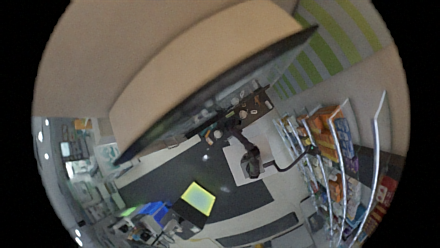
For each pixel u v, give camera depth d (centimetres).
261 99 121.8
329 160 61.7
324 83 58.5
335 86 49.1
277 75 65.8
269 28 27.8
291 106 133.8
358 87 30.0
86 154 332.3
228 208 216.2
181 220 123.5
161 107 33.6
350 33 17.6
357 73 27.0
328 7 18.5
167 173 242.0
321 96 68.8
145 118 34.8
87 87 21.2
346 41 22.8
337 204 55.8
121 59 25.8
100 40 14.4
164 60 33.8
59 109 11.8
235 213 213.2
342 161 40.7
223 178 218.9
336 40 28.5
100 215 148.9
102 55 18.7
